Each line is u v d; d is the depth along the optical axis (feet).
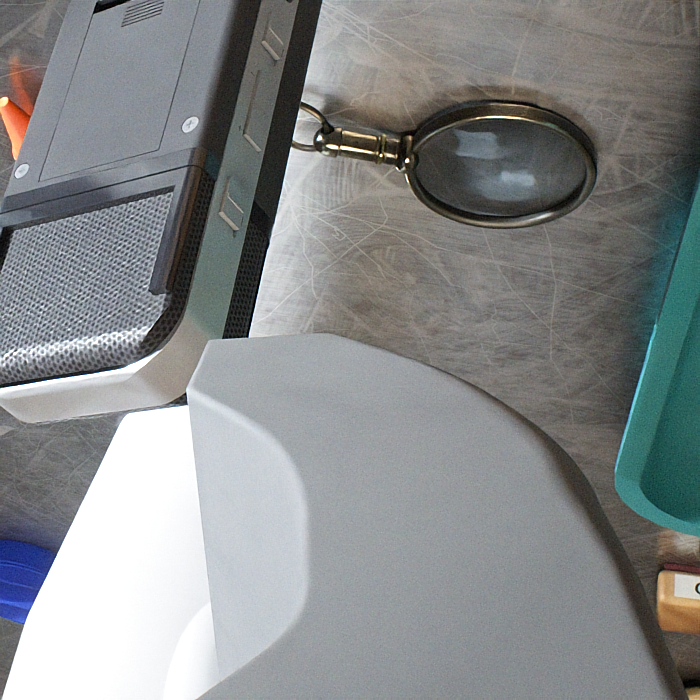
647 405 1.438
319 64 1.308
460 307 1.558
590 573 0.254
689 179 1.311
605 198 1.360
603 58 1.218
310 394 0.370
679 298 1.289
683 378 1.529
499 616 0.245
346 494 0.294
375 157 1.345
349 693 0.230
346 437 0.326
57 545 2.370
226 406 0.365
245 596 0.375
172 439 1.811
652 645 0.233
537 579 0.254
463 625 0.244
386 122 1.349
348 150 1.346
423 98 1.311
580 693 0.223
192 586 1.655
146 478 1.782
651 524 1.836
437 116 1.325
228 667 0.405
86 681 1.619
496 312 1.549
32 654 1.708
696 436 1.613
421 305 1.572
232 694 0.234
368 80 1.309
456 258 1.490
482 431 0.321
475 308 1.552
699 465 1.624
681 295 1.285
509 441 0.312
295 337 0.458
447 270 1.510
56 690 1.636
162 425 1.837
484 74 1.267
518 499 0.283
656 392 1.416
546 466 0.297
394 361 0.404
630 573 0.255
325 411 0.350
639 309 1.484
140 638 1.626
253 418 0.350
